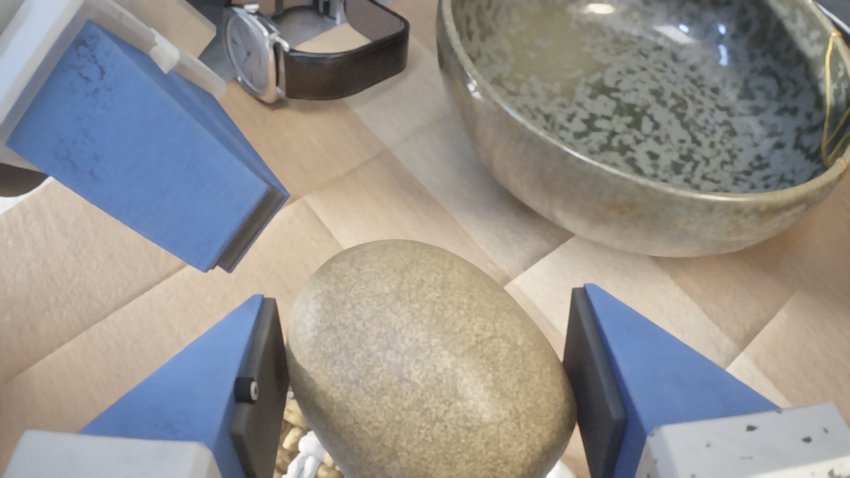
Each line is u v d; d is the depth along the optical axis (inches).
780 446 2.62
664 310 9.17
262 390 3.64
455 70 7.92
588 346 3.77
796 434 2.67
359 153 10.38
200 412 3.12
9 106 3.50
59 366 8.20
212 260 4.22
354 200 9.91
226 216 4.17
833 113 8.75
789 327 9.08
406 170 10.25
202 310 8.82
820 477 2.50
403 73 11.37
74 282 8.90
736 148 10.06
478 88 7.59
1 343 8.28
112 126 3.84
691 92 10.74
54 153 3.77
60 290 8.82
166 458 2.64
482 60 10.25
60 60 3.65
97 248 9.23
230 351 3.58
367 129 10.65
